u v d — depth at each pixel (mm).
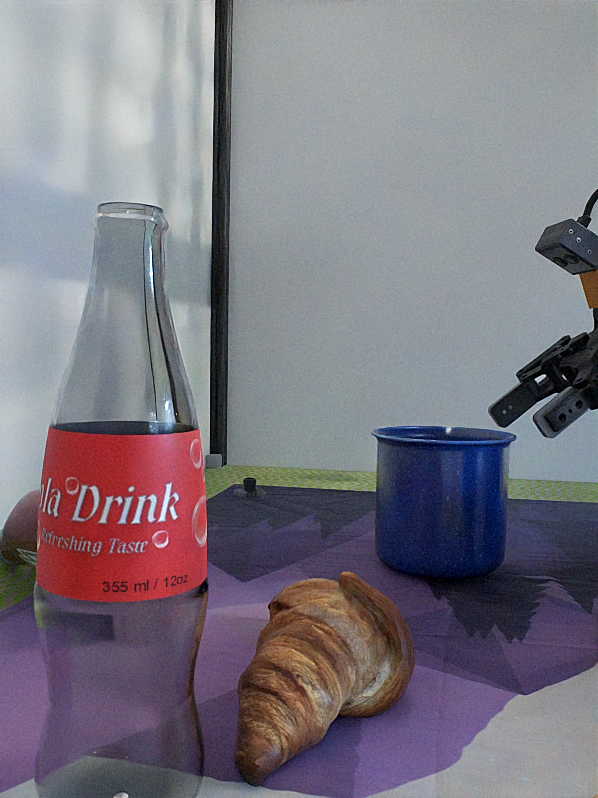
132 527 238
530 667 401
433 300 1033
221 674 388
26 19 612
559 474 1011
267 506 814
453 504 541
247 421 1099
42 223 650
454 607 496
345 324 1060
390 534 564
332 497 871
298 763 304
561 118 982
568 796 281
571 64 975
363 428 1064
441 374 1036
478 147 1007
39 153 641
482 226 1013
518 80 991
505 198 1004
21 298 623
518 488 952
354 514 781
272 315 1082
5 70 588
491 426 1026
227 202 1078
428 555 546
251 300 1087
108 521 237
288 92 1057
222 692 367
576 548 654
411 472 549
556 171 988
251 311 1088
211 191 1066
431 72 1014
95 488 237
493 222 1009
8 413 611
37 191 640
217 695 364
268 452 1096
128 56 797
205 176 1041
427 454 542
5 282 601
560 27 975
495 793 283
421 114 1020
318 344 1070
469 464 540
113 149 773
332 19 1038
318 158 1054
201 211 1030
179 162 947
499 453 552
